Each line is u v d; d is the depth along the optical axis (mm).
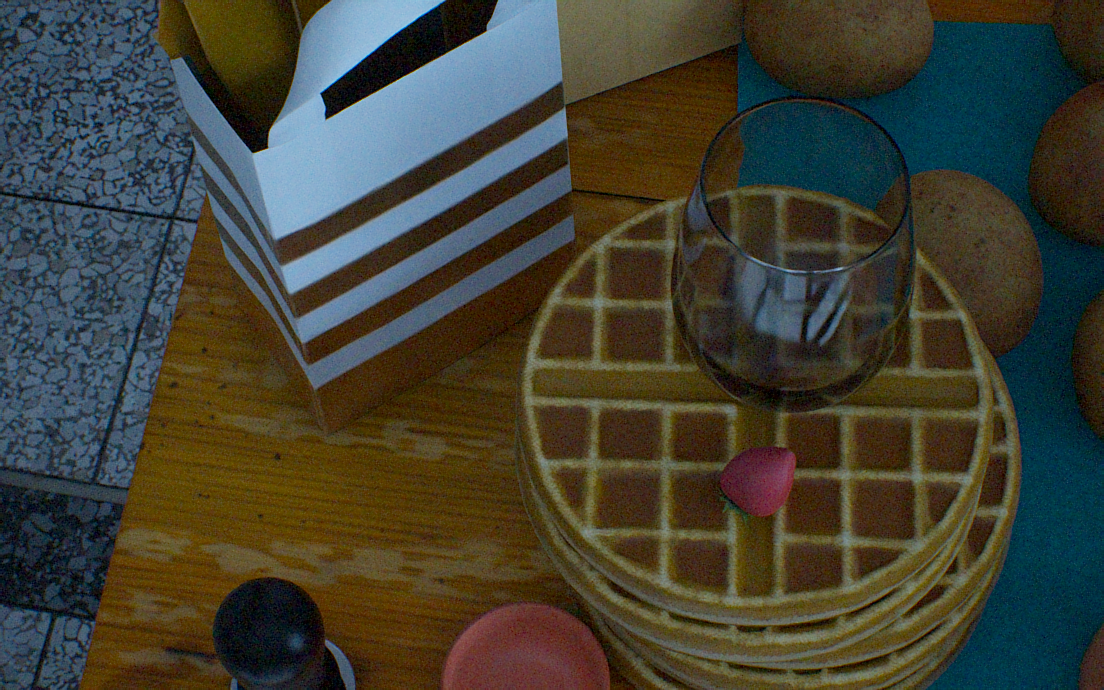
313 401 943
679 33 1015
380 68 826
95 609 1762
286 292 857
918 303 850
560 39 986
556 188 907
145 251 1910
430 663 911
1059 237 989
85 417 1840
